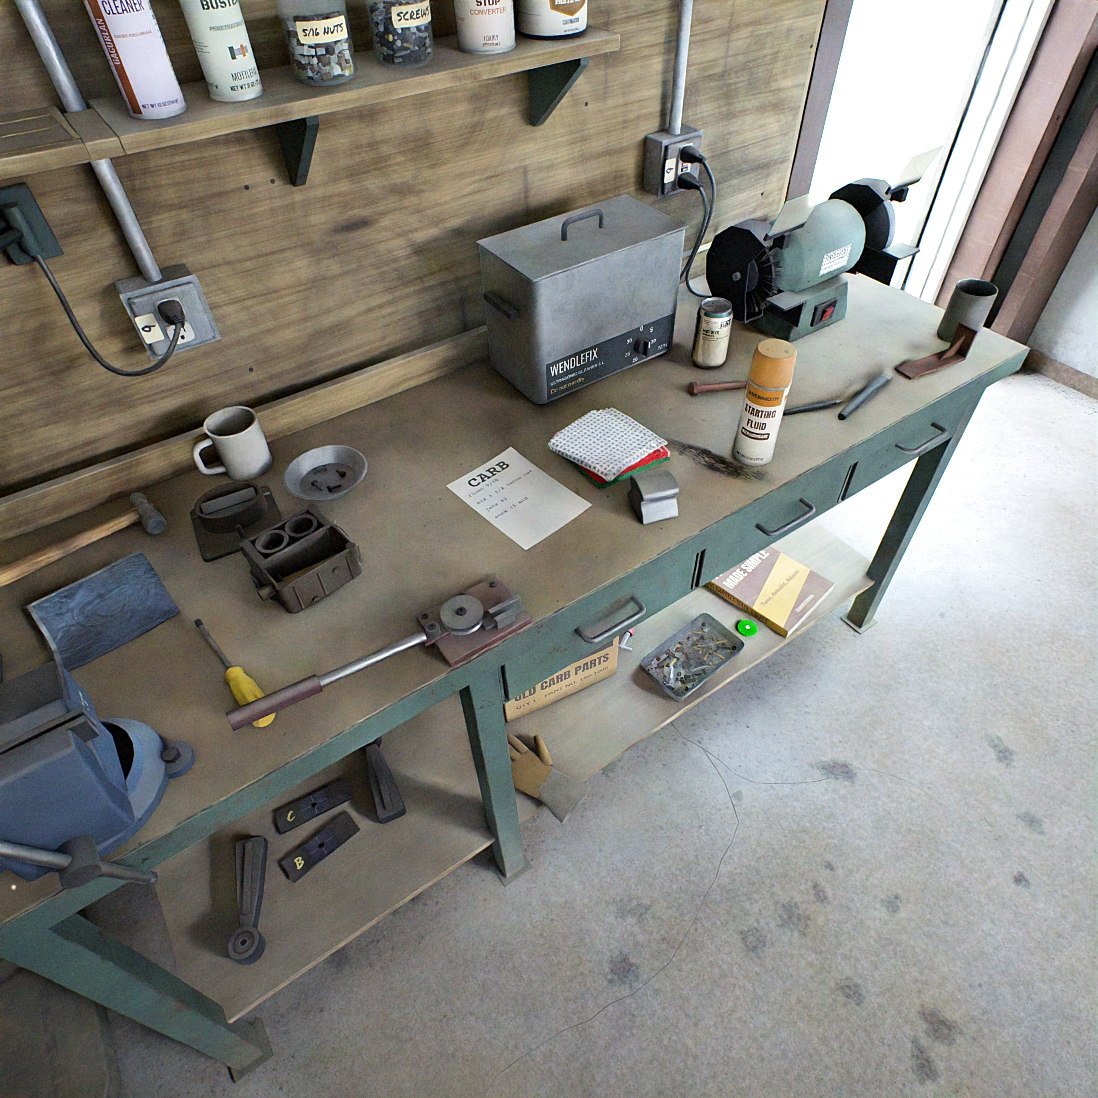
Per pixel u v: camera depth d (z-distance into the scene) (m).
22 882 0.772
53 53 0.858
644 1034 1.419
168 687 0.933
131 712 0.909
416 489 1.183
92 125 0.858
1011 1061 1.381
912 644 2.029
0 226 0.941
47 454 1.152
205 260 1.114
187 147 1.016
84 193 0.982
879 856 1.638
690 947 1.520
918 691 1.926
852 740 1.833
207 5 0.845
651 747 1.832
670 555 1.087
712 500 1.147
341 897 1.418
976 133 2.389
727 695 1.930
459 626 0.952
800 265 1.340
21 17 0.854
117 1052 1.425
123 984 0.991
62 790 0.696
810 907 1.568
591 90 1.313
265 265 1.168
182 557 1.090
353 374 1.311
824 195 2.911
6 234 0.924
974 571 2.207
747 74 1.491
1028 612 2.096
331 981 1.495
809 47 1.542
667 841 1.671
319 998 1.475
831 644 2.035
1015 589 2.155
